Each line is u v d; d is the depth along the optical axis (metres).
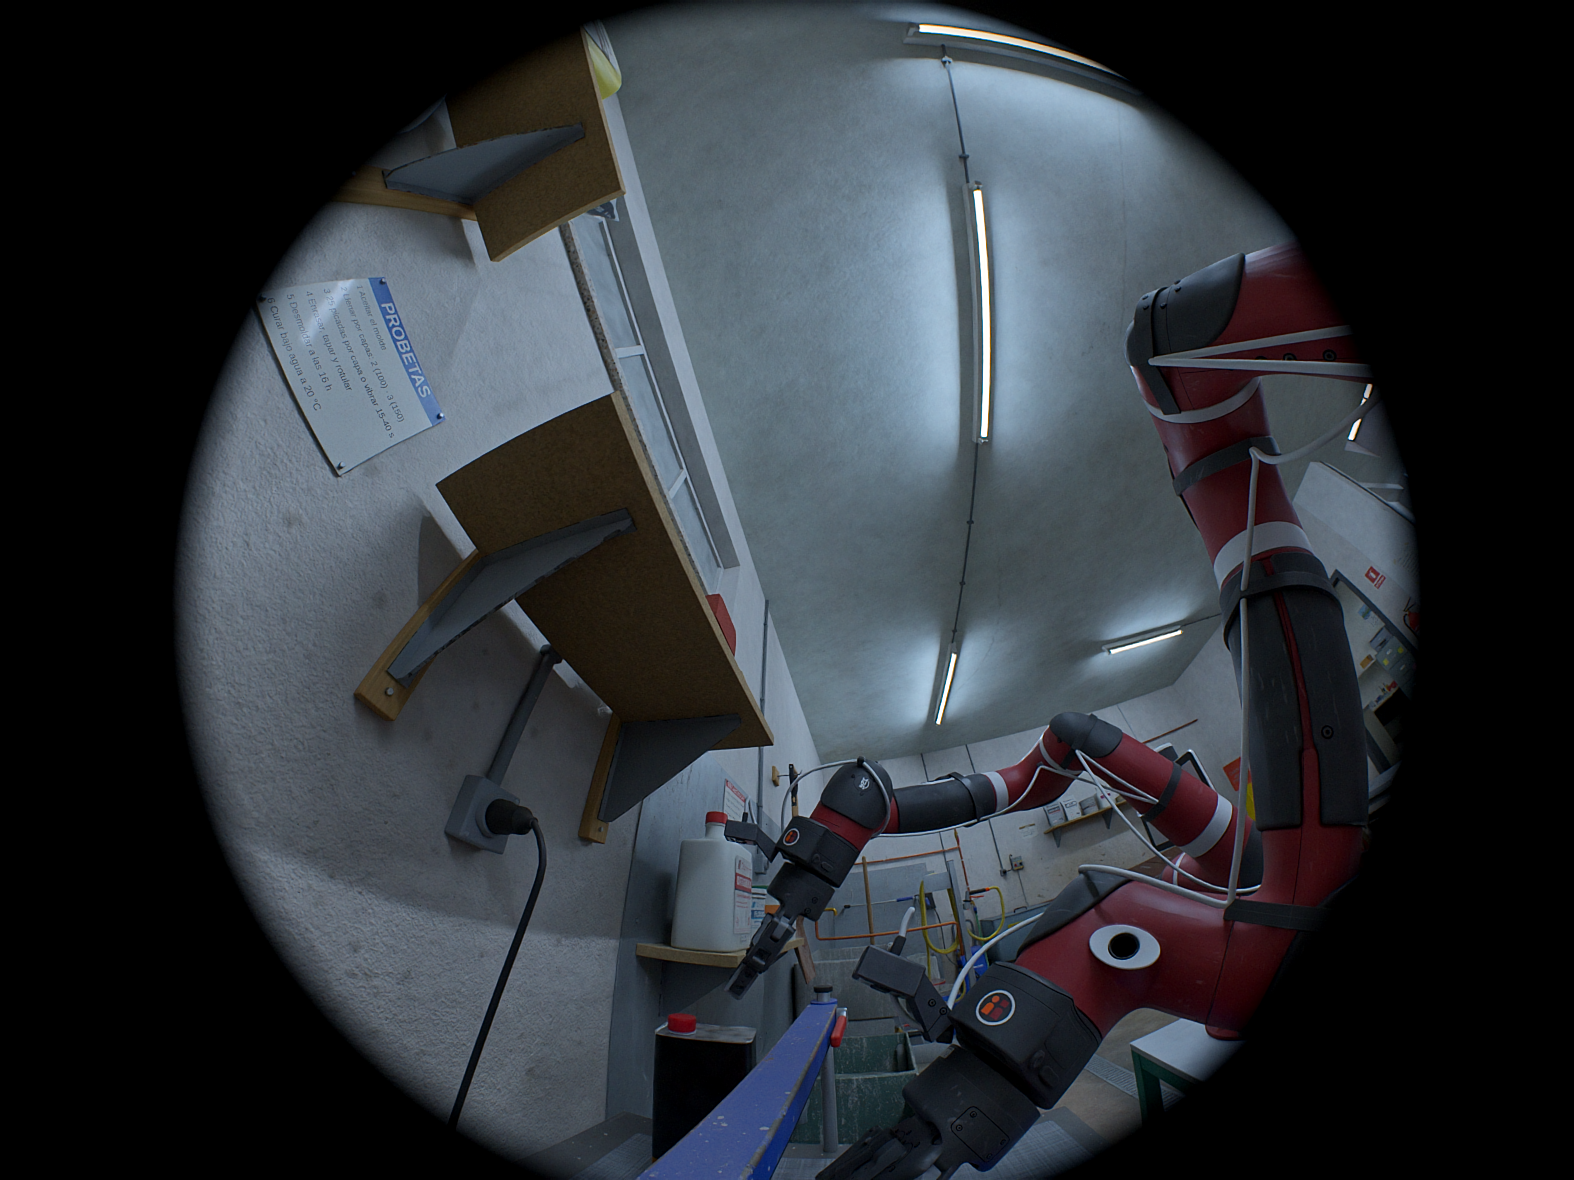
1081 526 1.980
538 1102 0.139
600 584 0.384
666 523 0.344
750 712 0.573
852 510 1.931
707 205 0.902
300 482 0.134
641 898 0.521
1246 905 0.070
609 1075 0.247
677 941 0.468
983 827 3.314
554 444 0.270
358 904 0.120
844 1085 0.555
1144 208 0.658
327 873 0.107
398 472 0.242
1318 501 1.297
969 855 3.133
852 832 0.392
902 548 2.108
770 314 1.248
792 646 2.677
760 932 0.308
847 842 0.384
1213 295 0.085
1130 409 1.414
